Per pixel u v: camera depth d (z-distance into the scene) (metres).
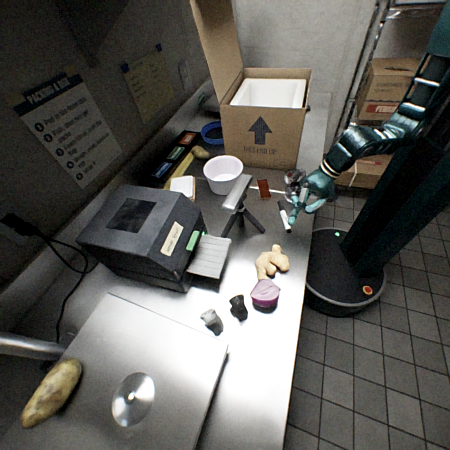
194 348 0.455
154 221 0.516
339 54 1.539
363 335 1.285
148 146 0.945
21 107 0.524
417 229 0.894
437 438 1.006
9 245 0.560
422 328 1.282
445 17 0.453
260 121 0.764
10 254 0.566
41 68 0.548
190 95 1.214
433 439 1.005
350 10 1.361
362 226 1.133
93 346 0.474
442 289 1.407
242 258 0.665
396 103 1.325
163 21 0.908
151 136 0.969
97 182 0.767
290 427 1.070
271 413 0.441
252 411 0.445
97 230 0.513
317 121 1.117
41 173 0.596
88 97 0.672
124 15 0.734
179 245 0.527
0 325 0.559
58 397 0.388
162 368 0.437
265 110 0.729
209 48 0.673
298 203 0.602
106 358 0.457
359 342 1.265
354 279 1.247
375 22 1.365
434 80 0.526
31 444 0.383
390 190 0.905
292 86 0.925
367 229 1.096
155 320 0.496
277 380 0.473
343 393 1.132
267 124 0.765
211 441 0.423
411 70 1.236
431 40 0.487
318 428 1.059
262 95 0.986
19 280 0.579
